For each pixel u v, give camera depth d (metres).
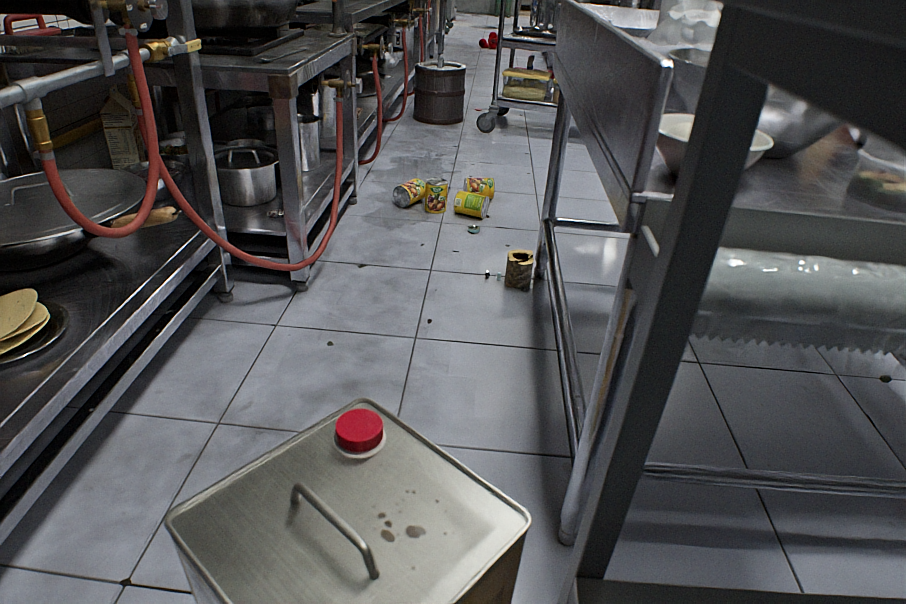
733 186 0.364
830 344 0.548
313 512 0.509
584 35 0.911
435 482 0.547
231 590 0.441
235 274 1.535
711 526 0.933
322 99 1.962
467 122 3.012
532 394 1.193
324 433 0.592
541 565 0.858
